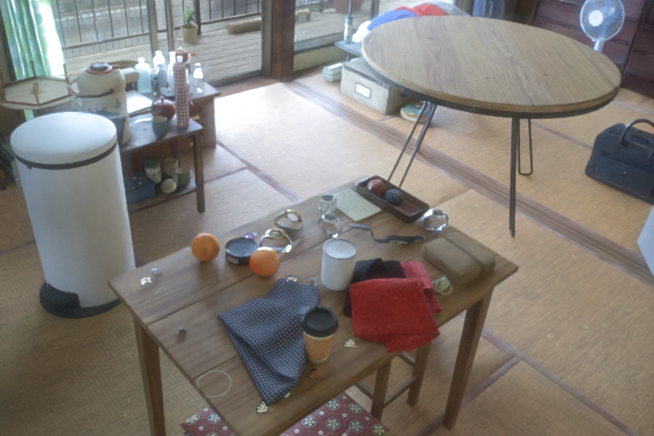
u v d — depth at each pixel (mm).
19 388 2095
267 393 1256
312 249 1685
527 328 2493
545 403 2184
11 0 3081
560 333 2482
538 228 3095
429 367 2289
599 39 4502
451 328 2466
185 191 2894
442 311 1512
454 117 4125
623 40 4802
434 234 1780
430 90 2523
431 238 1763
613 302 2661
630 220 3210
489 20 3385
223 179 3290
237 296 1510
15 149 2068
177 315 1444
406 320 1429
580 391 2240
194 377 1296
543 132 4020
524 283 2730
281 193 3211
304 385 1297
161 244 2795
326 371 1332
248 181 3289
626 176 3355
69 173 2077
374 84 4054
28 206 2209
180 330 1399
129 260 2462
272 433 1212
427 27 3209
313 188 3274
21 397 2065
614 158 3370
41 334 2302
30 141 2085
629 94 4668
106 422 2007
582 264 2872
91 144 2101
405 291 1456
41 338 2286
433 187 3359
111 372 2177
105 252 2314
